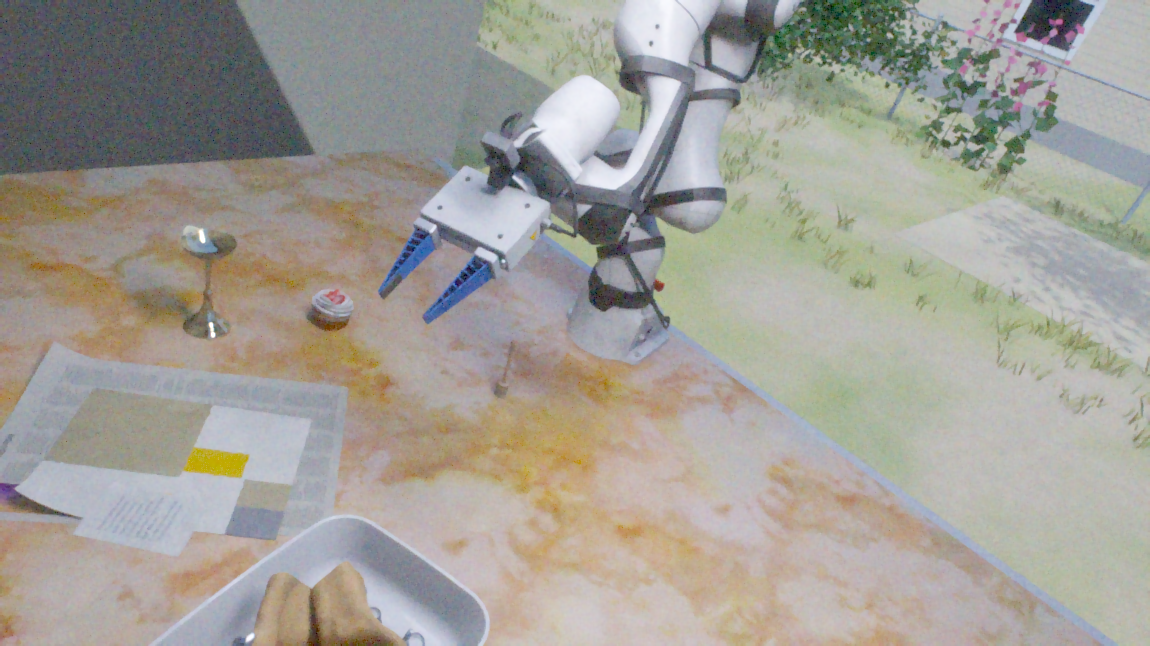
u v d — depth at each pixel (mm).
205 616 725
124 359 1057
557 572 958
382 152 1905
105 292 1164
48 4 2427
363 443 1050
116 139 2797
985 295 5025
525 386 1262
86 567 791
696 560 1042
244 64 2974
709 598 992
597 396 1295
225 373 1089
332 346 1208
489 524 992
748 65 1180
